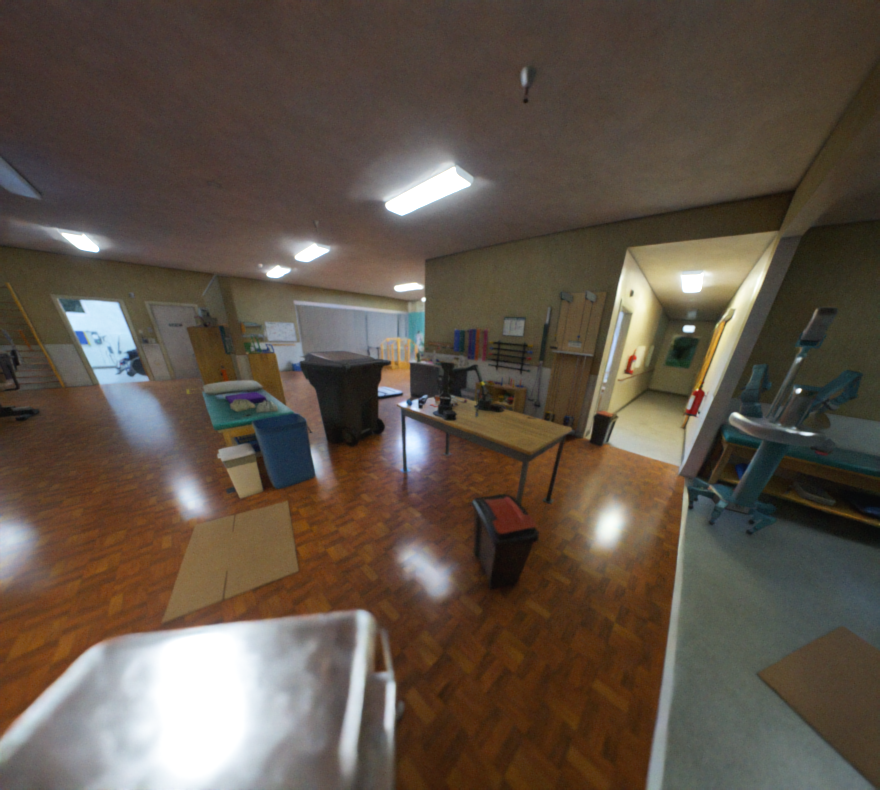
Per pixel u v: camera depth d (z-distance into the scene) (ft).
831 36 3.407
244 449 7.027
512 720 3.157
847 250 6.480
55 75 4.593
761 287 7.257
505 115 5.473
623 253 10.116
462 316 16.758
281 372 28.957
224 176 8.058
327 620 1.919
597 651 3.986
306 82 4.842
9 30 3.825
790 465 7.048
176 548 5.297
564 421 13.559
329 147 6.730
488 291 14.948
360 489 8.024
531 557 5.861
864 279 6.420
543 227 11.184
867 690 3.424
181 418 13.032
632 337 15.718
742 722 3.133
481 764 2.769
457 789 2.580
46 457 8.402
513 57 4.229
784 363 7.912
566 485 8.961
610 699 3.386
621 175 7.152
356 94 5.104
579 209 9.333
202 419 13.058
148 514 6.187
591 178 7.443
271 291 26.451
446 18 3.709
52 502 6.274
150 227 12.195
